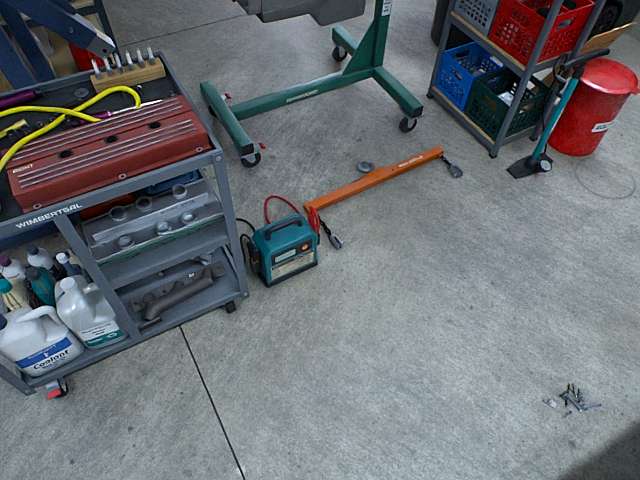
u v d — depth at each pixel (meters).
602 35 2.138
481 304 1.966
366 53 2.501
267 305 1.937
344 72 2.522
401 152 2.470
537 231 2.194
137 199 1.451
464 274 2.048
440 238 2.156
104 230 1.369
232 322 1.890
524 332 1.898
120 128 1.205
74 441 1.619
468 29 2.269
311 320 1.904
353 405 1.714
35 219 1.092
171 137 1.186
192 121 1.227
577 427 1.691
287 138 2.507
